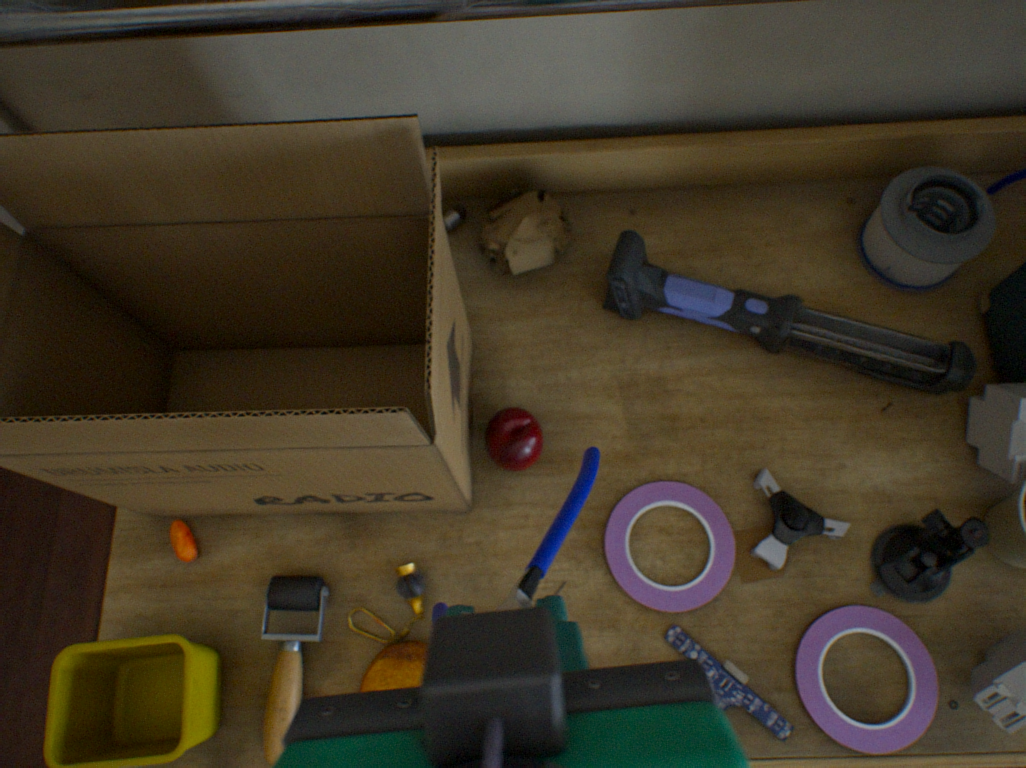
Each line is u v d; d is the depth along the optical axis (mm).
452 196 824
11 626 1591
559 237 752
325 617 692
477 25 649
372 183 516
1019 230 786
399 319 714
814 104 756
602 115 763
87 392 630
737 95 741
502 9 386
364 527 717
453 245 812
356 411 406
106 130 476
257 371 770
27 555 1639
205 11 386
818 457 719
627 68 702
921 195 728
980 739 634
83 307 627
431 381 414
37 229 559
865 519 698
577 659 236
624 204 819
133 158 494
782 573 685
